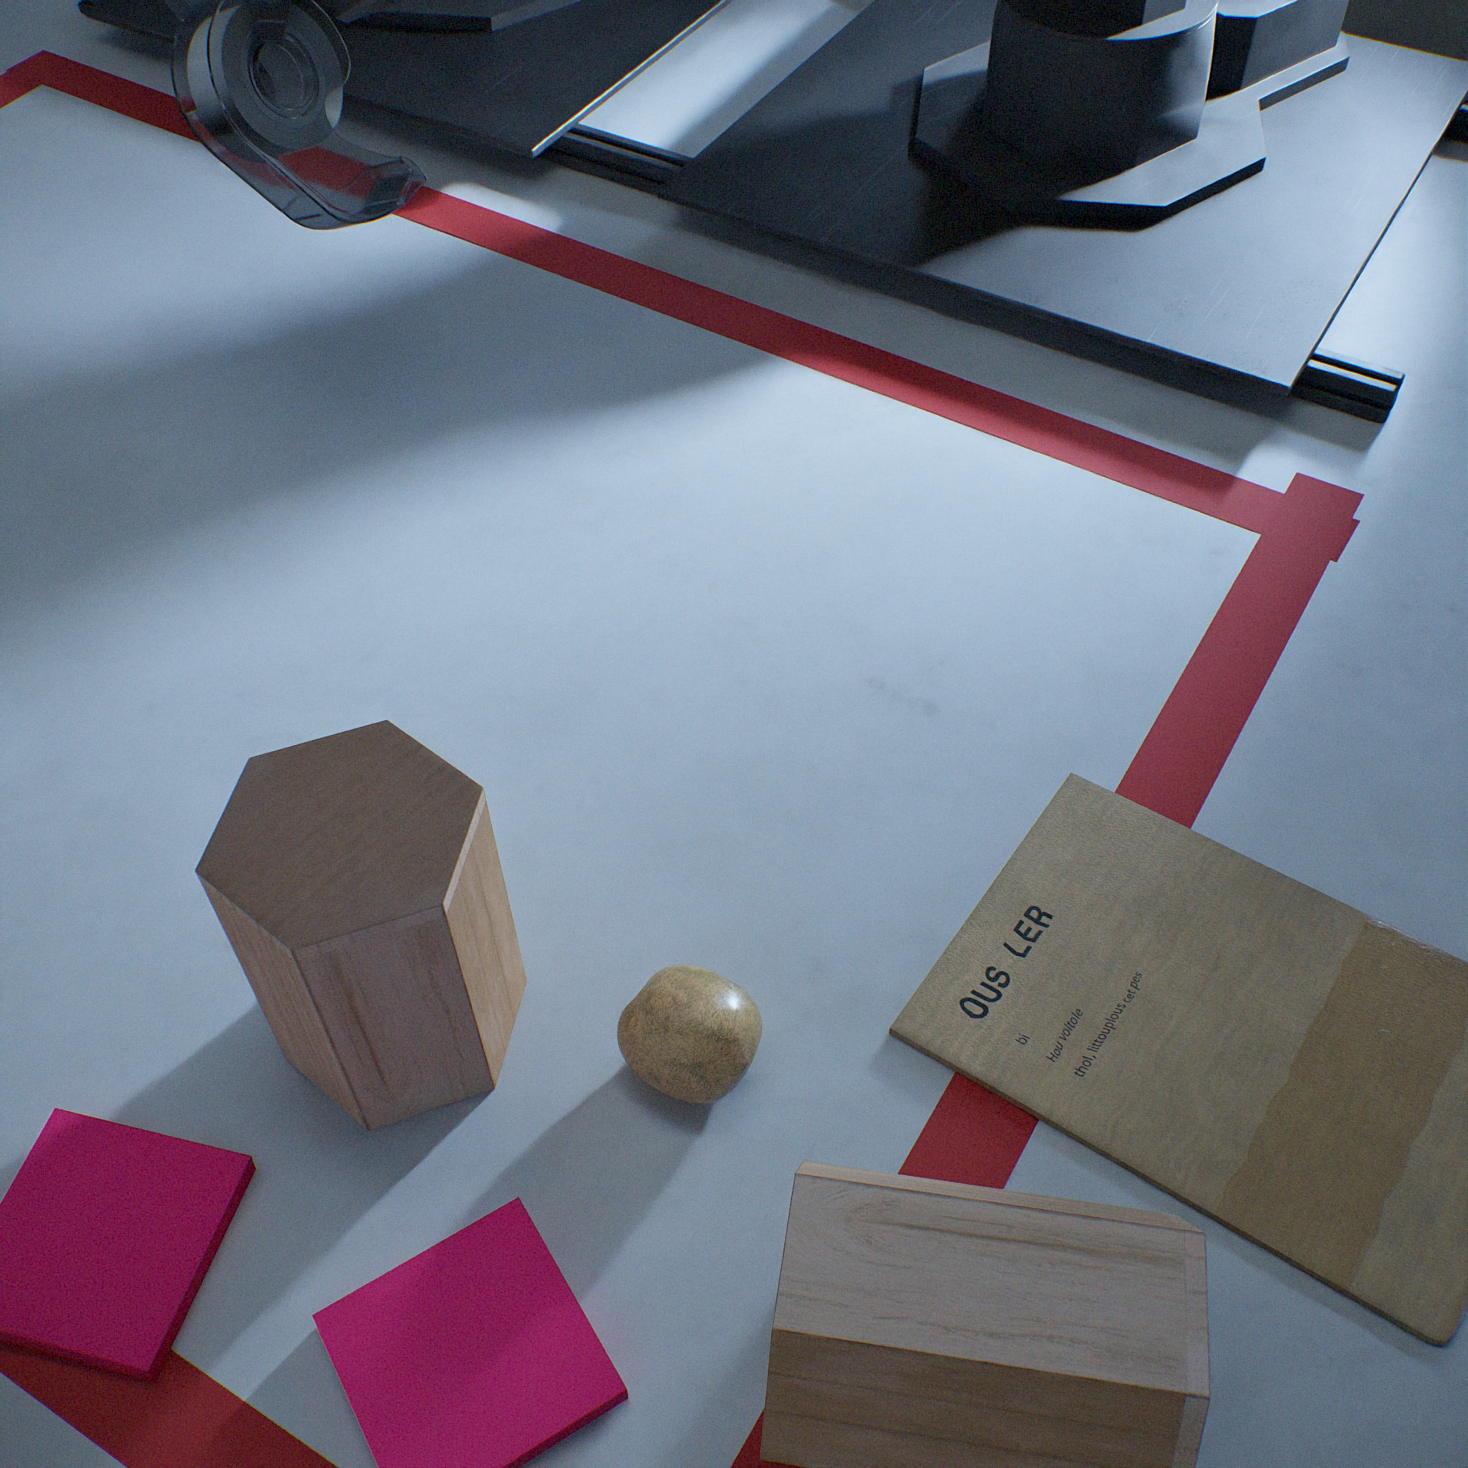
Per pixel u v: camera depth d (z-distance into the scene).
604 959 0.613
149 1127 0.571
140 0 1.087
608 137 0.970
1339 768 0.668
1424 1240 0.531
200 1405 0.508
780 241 0.930
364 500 0.789
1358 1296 0.520
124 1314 0.517
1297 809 0.654
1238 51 0.945
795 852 0.645
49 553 0.768
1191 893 0.623
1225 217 0.891
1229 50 0.945
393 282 0.910
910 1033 0.585
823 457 0.804
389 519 0.779
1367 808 0.654
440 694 0.704
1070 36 0.862
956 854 0.643
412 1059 0.544
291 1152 0.564
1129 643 0.716
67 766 0.681
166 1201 0.542
